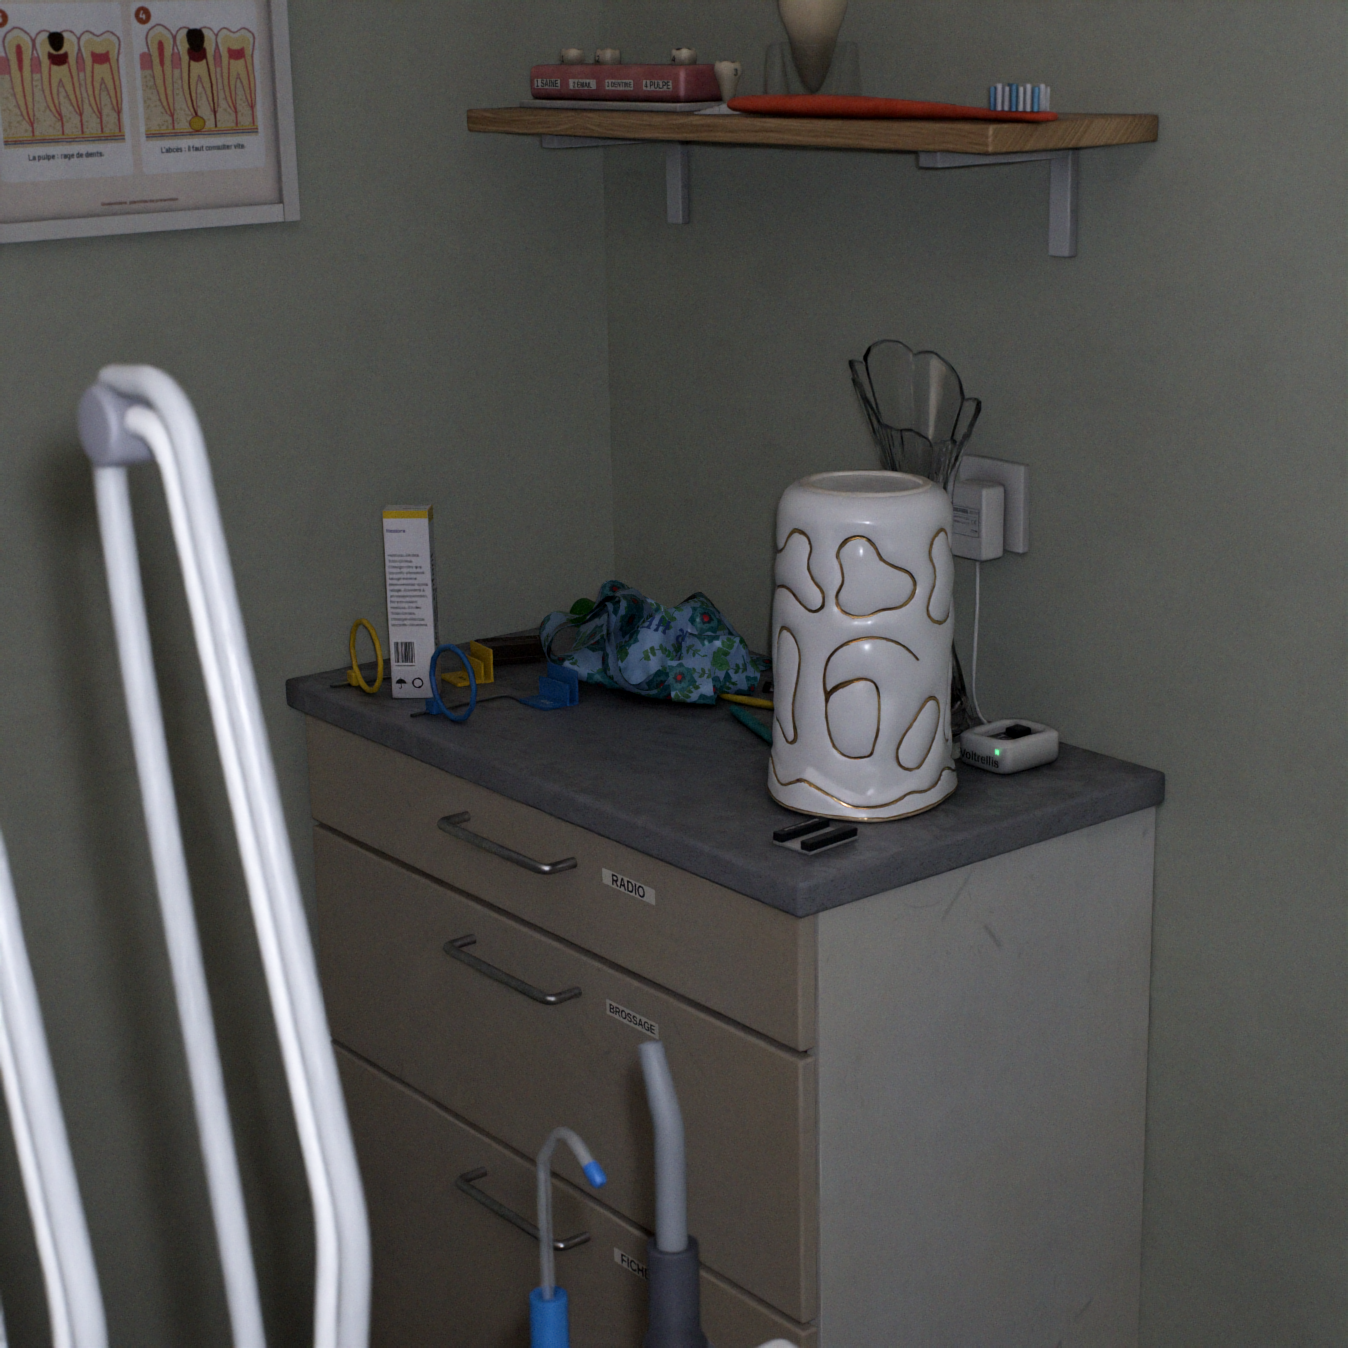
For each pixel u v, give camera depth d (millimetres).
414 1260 2501
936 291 2234
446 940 2328
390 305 2471
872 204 2281
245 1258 742
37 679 2309
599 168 2599
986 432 2216
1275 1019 2070
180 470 666
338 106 2389
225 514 2400
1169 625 2084
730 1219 2034
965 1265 2092
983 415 2215
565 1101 2209
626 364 2632
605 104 2325
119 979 2428
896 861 1921
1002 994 2052
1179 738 2098
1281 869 2034
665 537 2633
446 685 2435
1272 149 1909
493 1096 2311
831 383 2373
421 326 2499
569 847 2127
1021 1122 2101
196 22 2269
